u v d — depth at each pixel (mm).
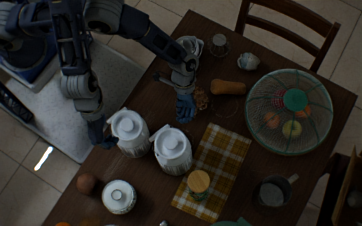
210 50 1718
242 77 1727
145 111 1671
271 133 1634
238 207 1532
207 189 1377
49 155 2365
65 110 2275
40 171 2329
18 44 1291
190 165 1560
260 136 1554
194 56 1360
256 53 1767
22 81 1450
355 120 2447
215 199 1541
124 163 1593
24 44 1366
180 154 1394
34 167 2337
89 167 1586
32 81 1450
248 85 1713
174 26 2680
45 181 2308
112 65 2377
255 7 2734
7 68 1462
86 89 1073
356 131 2422
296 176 1414
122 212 1501
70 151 2190
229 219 1516
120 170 1582
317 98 1641
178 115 1520
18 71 1421
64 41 1059
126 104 1682
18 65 1402
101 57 2395
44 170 2332
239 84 1663
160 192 1552
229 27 2678
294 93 1494
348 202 1803
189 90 1401
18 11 1232
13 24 1222
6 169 2330
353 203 1801
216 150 1610
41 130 2232
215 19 2699
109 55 2400
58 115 2264
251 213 1524
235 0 2754
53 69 1493
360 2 2756
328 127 1567
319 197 2280
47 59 1465
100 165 1589
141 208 1530
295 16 1746
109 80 2343
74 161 2354
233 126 1649
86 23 1142
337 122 1654
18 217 2229
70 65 1070
